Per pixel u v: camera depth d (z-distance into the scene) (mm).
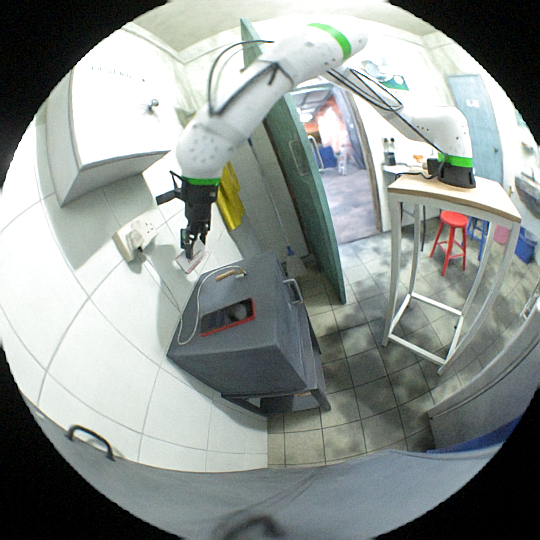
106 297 281
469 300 584
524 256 486
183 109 799
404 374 715
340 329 1135
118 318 299
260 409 720
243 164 1455
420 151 1273
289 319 554
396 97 305
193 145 217
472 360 505
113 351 252
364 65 749
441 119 231
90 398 137
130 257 360
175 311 512
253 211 1712
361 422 613
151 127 324
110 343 253
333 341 1083
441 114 221
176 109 710
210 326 428
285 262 2013
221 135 220
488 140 566
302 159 829
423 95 847
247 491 154
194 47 629
